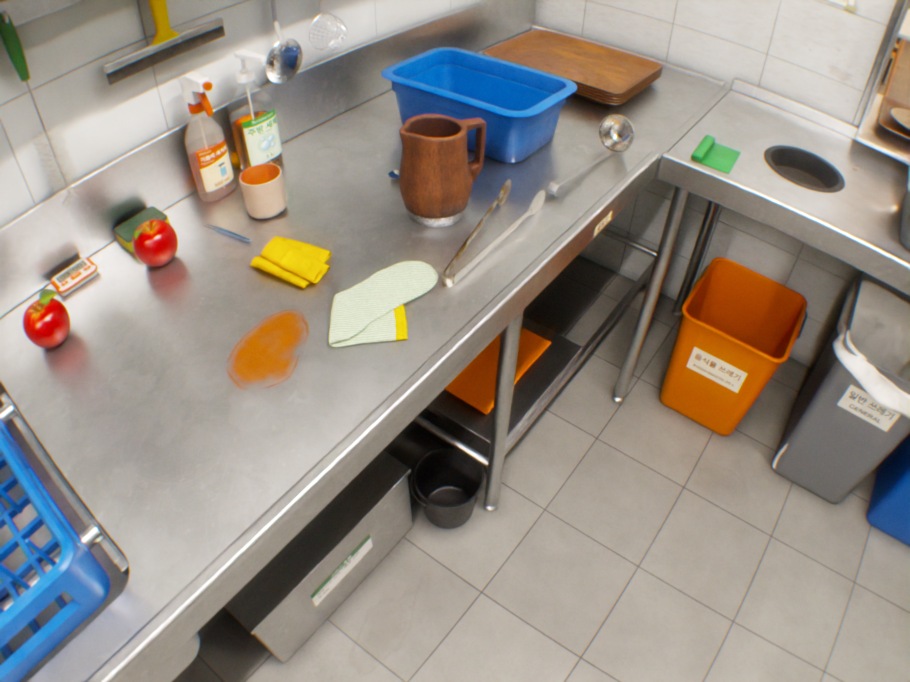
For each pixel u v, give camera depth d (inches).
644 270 88.40
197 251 40.36
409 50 58.45
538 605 56.47
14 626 18.72
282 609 45.72
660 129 54.46
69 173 34.03
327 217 43.09
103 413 30.38
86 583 21.59
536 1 72.44
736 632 53.52
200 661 50.92
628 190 46.68
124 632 22.15
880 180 50.91
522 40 66.19
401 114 52.28
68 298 36.95
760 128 56.43
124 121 38.15
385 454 54.83
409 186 40.00
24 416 29.90
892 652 50.00
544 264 38.75
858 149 55.38
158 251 37.52
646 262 87.30
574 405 74.04
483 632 54.53
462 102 46.73
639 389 75.88
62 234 37.33
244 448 29.25
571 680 51.07
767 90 60.89
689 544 60.78
